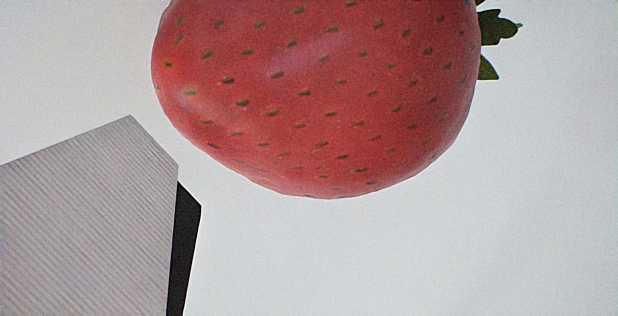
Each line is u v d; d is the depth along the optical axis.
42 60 0.137
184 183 0.146
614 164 0.157
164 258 0.052
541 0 0.147
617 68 0.153
